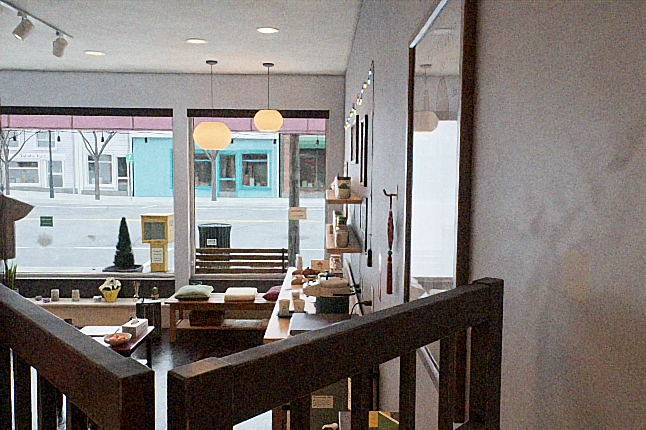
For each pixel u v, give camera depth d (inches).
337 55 206.54
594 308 19.48
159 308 230.57
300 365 14.89
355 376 17.38
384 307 84.47
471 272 35.33
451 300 20.70
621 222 17.78
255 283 256.45
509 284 28.18
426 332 19.53
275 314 137.02
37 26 170.82
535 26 25.15
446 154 41.41
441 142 43.21
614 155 18.24
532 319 25.11
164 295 256.97
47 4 147.75
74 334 15.72
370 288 109.34
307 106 249.85
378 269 93.97
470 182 35.59
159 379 187.03
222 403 12.97
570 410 21.33
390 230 70.04
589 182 19.89
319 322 106.90
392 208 75.68
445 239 41.48
